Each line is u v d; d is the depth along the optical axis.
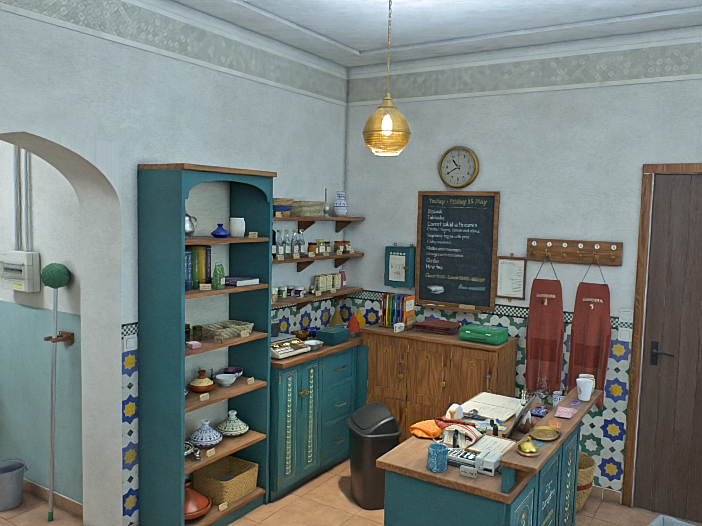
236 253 3.850
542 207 4.129
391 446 3.776
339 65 4.788
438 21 3.711
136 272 3.315
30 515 3.636
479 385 4.020
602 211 3.929
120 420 3.306
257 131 4.048
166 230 3.179
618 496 3.966
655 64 3.719
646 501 3.888
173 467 3.253
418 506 2.609
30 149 3.090
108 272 3.289
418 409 4.263
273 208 4.069
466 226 4.410
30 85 2.766
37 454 3.843
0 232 3.929
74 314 3.554
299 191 4.467
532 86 4.117
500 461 2.388
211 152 3.717
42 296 3.719
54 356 3.527
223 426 3.740
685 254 3.695
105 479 3.405
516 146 4.200
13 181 3.755
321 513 3.750
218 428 3.754
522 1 3.324
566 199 4.043
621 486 3.958
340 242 4.775
